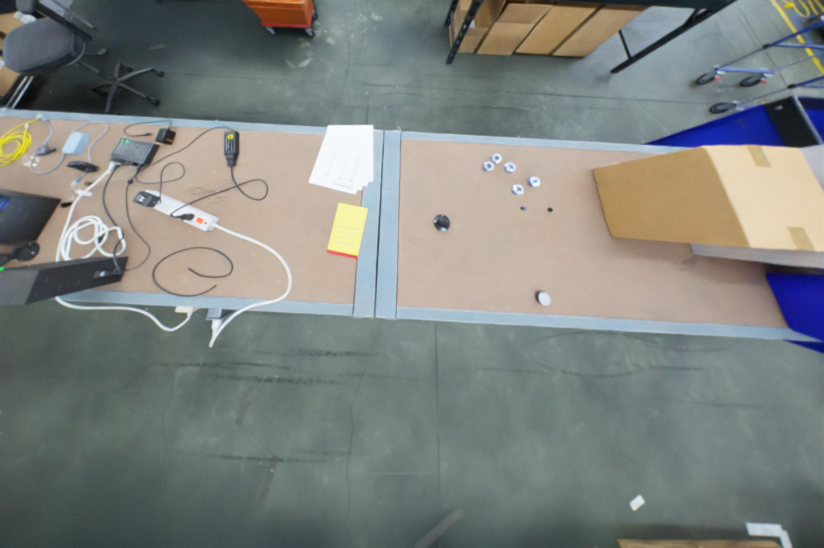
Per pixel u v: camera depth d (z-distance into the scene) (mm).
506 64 2113
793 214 508
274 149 859
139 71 1866
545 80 2064
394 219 786
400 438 1267
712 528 1179
